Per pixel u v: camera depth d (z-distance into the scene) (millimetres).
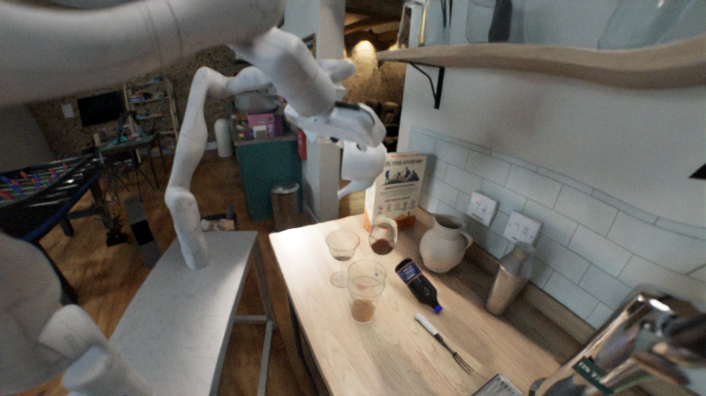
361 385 432
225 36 214
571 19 389
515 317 570
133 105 4047
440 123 839
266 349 1207
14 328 180
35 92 138
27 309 179
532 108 545
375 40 5860
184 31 183
